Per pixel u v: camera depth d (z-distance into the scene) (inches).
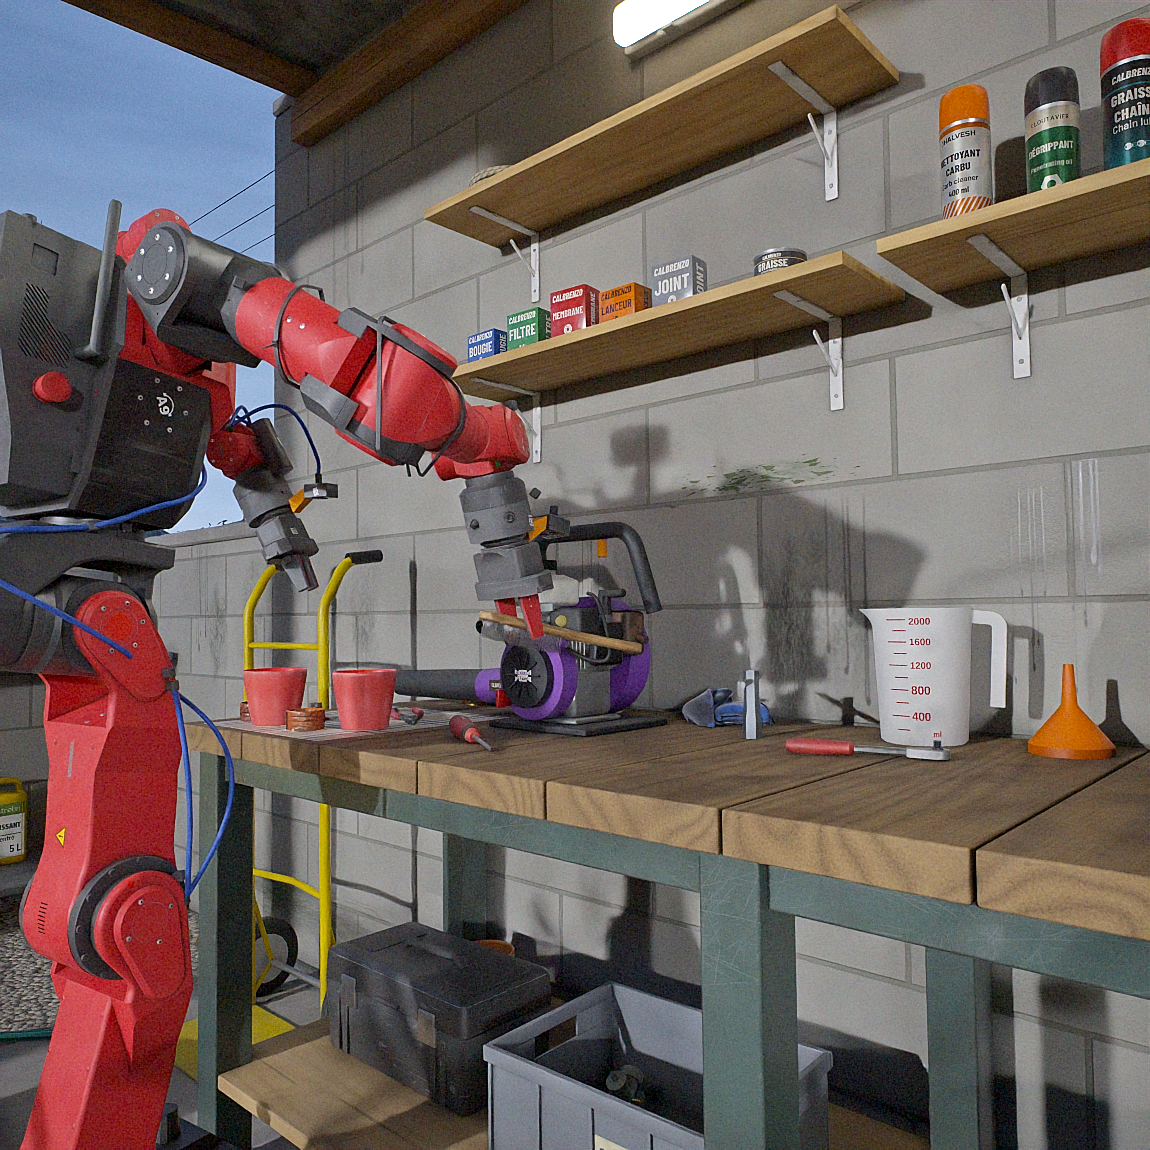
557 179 69.79
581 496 75.26
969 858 27.73
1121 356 48.85
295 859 103.93
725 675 65.33
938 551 55.23
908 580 56.44
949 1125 50.19
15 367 37.99
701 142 64.58
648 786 38.36
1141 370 48.20
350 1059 63.93
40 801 131.84
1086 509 49.82
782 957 34.72
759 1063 33.50
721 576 65.77
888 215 57.89
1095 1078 48.86
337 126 100.95
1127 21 43.16
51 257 39.50
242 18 94.53
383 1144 53.53
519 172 68.64
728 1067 34.38
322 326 35.70
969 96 48.16
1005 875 26.95
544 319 71.88
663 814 35.52
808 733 54.88
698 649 66.97
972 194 47.93
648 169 68.39
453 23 84.42
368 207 97.18
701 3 65.78
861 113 59.30
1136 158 42.70
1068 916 25.79
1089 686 49.51
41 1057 80.78
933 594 55.37
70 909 41.00
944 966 50.58
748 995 33.87
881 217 58.20
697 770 42.19
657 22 67.80
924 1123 54.97
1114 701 48.68
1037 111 47.19
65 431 39.62
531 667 56.51
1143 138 42.62
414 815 48.64
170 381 42.68
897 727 49.81
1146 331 48.09
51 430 39.13
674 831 35.14
